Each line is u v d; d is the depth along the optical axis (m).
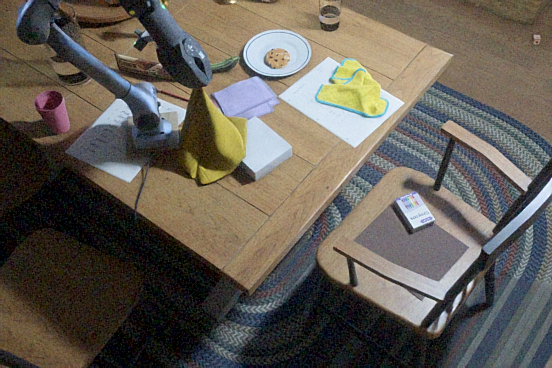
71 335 1.746
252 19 2.044
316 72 1.894
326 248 1.884
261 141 1.693
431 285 1.547
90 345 1.728
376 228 1.916
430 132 2.732
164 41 1.448
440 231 1.903
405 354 2.160
